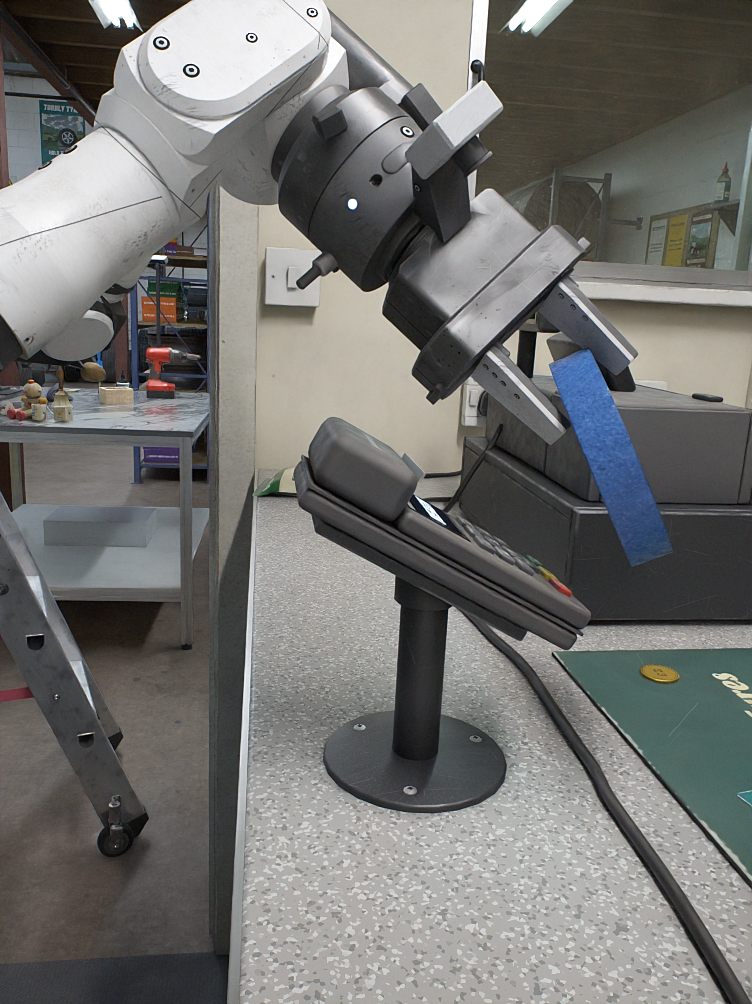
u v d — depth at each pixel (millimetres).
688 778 478
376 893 377
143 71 402
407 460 462
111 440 2725
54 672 1709
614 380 854
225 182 514
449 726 522
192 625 2927
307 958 338
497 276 438
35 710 2442
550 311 477
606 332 456
